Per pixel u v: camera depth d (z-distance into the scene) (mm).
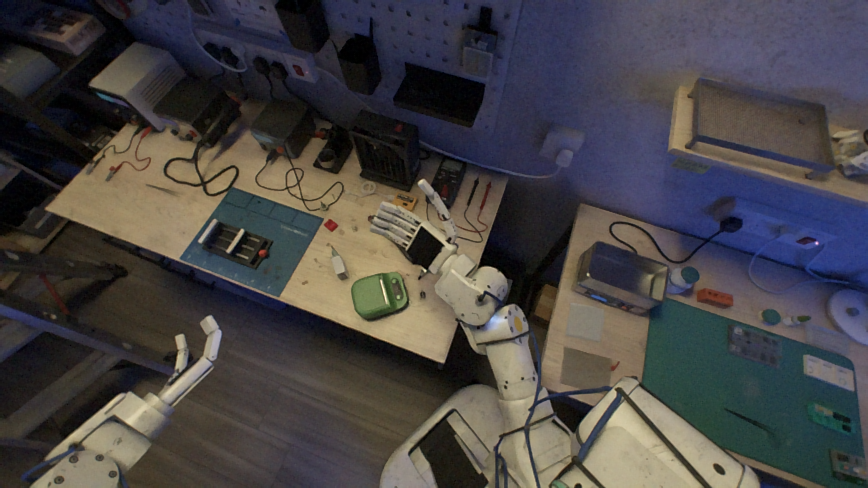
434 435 1055
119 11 894
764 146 588
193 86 1024
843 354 860
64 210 972
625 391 364
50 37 964
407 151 864
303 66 877
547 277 1625
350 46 795
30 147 1230
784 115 617
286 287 890
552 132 810
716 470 309
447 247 632
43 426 1253
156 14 948
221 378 1505
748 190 797
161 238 941
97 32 1021
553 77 721
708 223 937
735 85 596
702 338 868
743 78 597
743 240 947
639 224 1001
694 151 582
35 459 1375
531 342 1585
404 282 899
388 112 998
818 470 756
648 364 841
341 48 825
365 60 824
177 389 579
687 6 537
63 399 1201
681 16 551
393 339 840
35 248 1690
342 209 985
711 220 923
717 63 591
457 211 987
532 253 1462
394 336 843
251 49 889
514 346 605
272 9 794
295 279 899
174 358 1461
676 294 917
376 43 777
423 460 1010
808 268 926
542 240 1335
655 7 552
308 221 965
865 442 782
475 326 644
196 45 1005
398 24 716
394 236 678
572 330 874
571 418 1460
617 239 974
